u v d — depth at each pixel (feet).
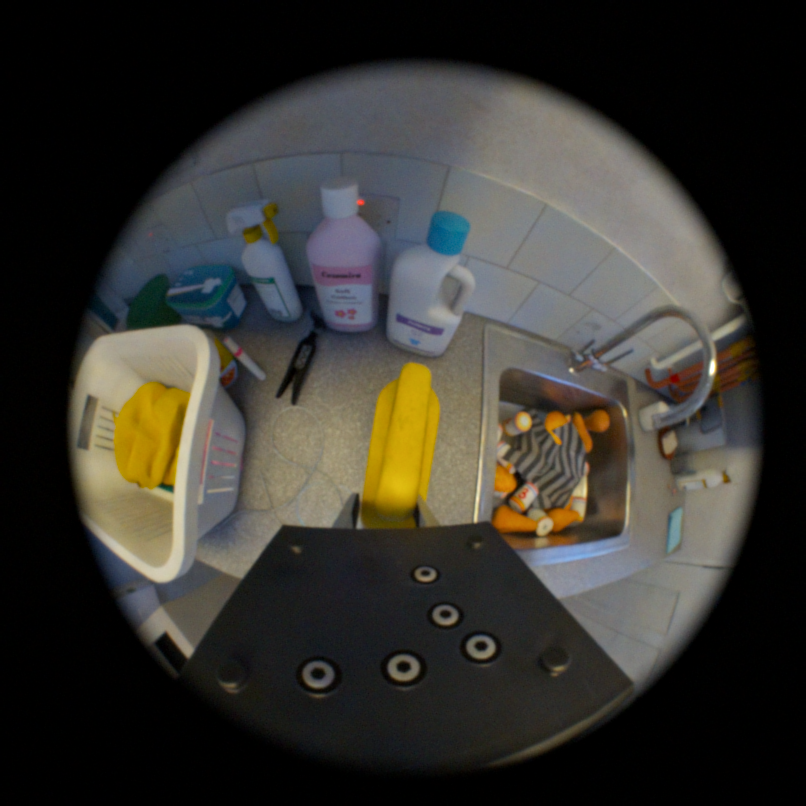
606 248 0.842
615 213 0.645
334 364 1.420
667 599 1.614
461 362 1.562
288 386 1.338
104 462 0.683
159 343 0.662
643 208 0.529
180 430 0.990
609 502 1.770
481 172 0.705
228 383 1.246
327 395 1.369
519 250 1.066
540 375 1.662
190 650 1.007
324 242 0.820
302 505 1.202
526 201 0.773
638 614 1.993
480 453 1.426
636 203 0.529
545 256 1.052
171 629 1.009
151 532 0.616
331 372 1.406
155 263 0.959
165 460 0.883
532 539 1.566
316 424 1.320
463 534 0.250
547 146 0.488
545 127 0.406
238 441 1.130
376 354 1.479
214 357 0.709
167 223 0.686
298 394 1.314
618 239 0.772
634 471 1.630
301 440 1.285
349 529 0.254
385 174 0.749
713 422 1.304
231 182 0.631
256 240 0.811
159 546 0.568
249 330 1.379
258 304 1.434
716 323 0.800
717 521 1.176
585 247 0.897
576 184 0.606
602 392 1.749
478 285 1.399
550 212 0.786
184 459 0.572
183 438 0.587
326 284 1.052
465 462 1.409
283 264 1.015
